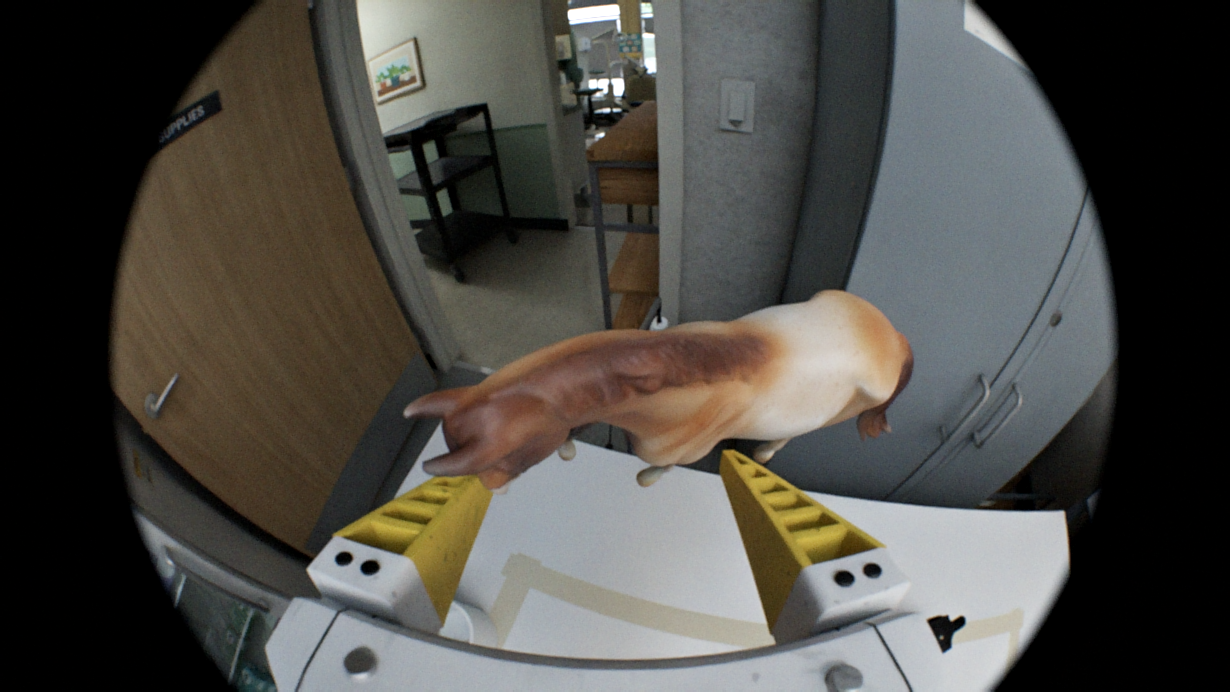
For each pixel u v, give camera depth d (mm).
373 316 1206
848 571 53
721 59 549
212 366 552
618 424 100
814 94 533
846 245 393
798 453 650
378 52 1763
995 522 348
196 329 489
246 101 432
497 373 71
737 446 1317
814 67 490
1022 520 322
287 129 622
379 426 1287
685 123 680
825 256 495
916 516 410
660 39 543
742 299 961
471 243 2272
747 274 902
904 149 250
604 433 1462
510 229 2503
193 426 479
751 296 944
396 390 1381
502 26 1584
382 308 1249
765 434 124
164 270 353
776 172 691
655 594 406
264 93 479
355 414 1154
